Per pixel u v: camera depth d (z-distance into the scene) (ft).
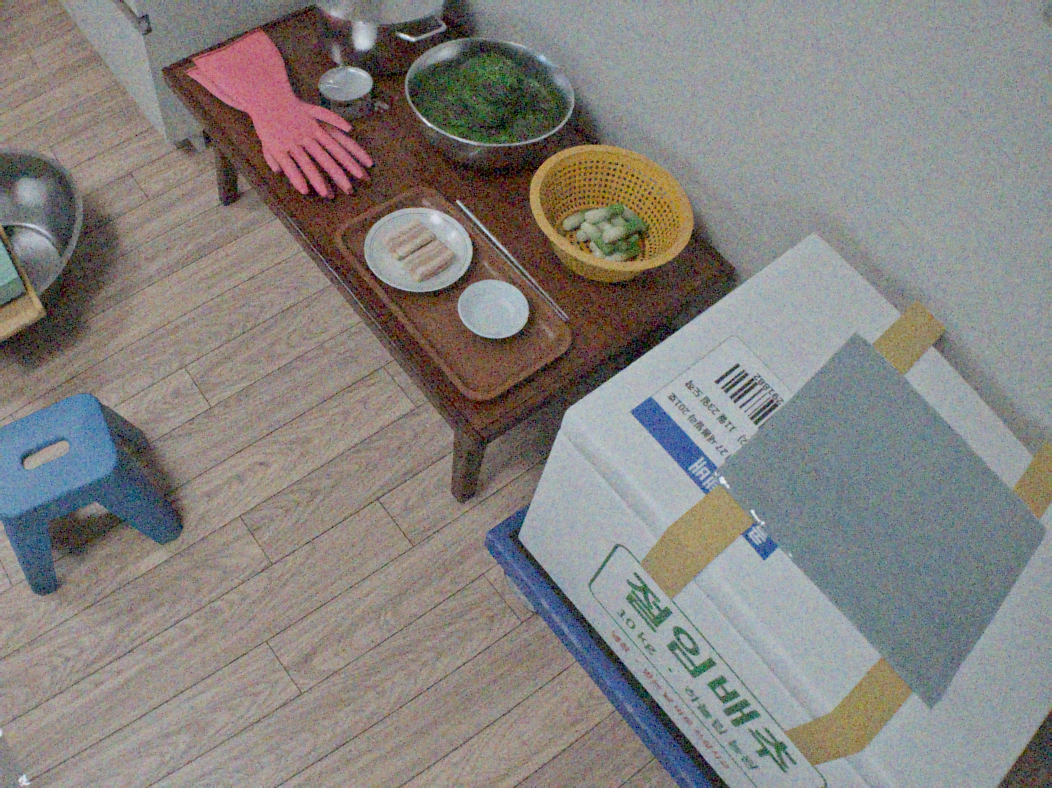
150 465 4.305
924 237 2.803
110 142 5.444
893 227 2.915
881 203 2.911
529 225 3.820
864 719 2.126
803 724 2.296
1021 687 2.141
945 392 2.680
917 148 2.634
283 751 3.622
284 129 3.945
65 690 3.711
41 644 3.816
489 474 4.320
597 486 2.701
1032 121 2.154
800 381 2.691
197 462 4.321
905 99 2.571
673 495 2.487
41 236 5.035
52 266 4.919
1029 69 2.068
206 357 4.627
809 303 2.854
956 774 2.023
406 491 4.268
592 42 3.849
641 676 3.199
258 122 3.974
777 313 2.827
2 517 3.466
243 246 5.005
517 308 3.531
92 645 3.829
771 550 2.398
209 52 4.240
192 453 4.345
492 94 3.662
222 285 4.864
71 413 3.704
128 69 5.068
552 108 3.943
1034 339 2.537
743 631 2.362
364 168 3.973
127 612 3.919
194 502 4.213
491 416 3.343
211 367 4.597
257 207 5.155
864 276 3.171
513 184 3.941
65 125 5.537
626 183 3.763
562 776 3.578
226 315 4.763
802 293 2.875
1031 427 2.705
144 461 4.315
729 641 2.463
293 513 4.198
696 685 2.816
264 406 4.487
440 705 3.745
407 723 3.701
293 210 3.839
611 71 3.854
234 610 3.946
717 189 3.680
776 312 2.829
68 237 4.781
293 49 4.414
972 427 2.610
